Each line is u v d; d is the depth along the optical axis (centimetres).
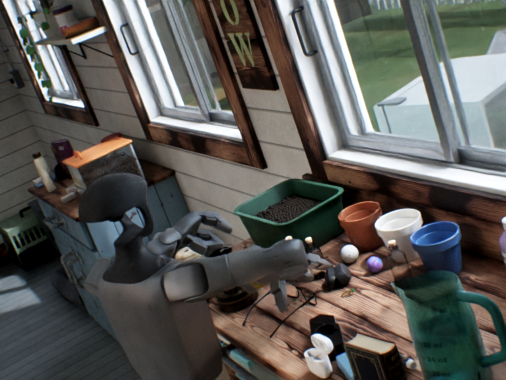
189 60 301.6
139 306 161.7
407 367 150.0
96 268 176.3
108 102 385.4
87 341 411.2
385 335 163.9
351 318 174.3
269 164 262.1
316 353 159.2
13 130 559.2
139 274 161.4
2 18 499.0
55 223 359.8
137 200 161.2
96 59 371.3
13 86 555.5
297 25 214.3
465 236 183.3
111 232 337.9
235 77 254.6
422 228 181.5
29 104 544.8
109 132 407.1
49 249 543.8
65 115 462.5
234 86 254.7
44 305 474.0
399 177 197.7
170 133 324.0
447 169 189.1
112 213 157.5
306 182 227.2
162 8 294.8
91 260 347.8
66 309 457.8
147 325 163.0
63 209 346.1
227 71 253.3
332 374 157.4
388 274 186.7
